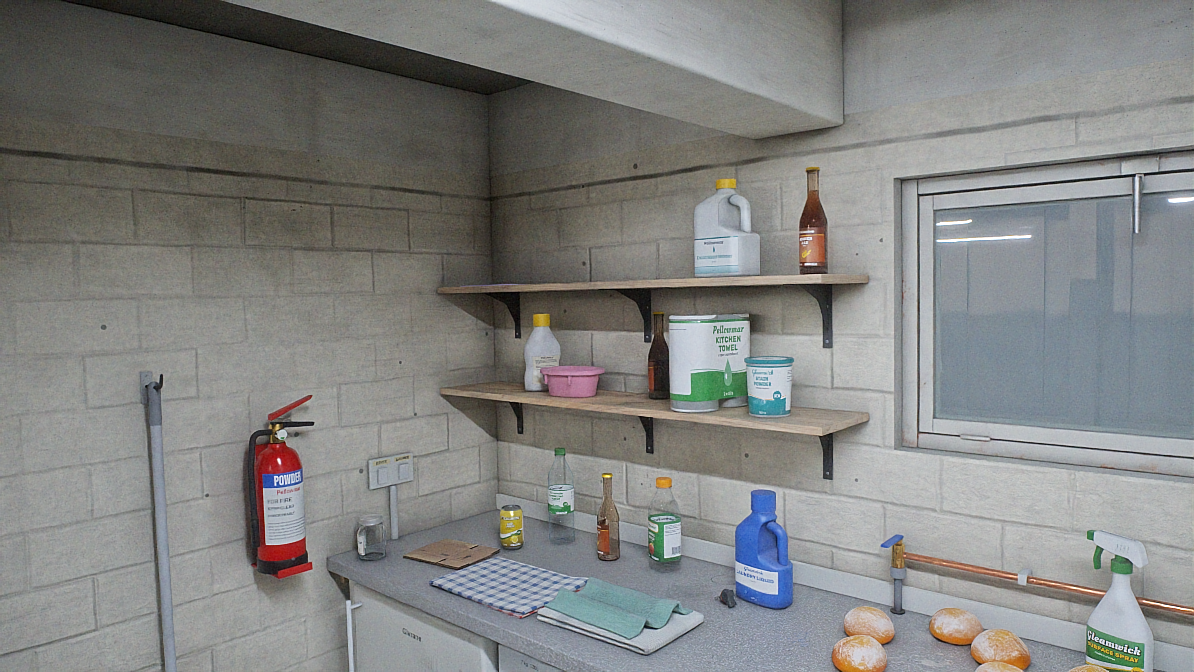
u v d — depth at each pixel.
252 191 1.978
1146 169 1.425
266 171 2.004
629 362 2.218
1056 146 1.485
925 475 1.683
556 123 2.360
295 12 1.003
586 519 2.338
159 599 1.826
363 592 2.077
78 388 1.695
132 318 1.774
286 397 2.057
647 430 2.171
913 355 1.732
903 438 1.756
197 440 1.888
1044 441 1.569
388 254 2.283
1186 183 1.392
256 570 2.002
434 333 2.412
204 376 1.898
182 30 1.841
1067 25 1.460
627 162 2.186
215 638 1.926
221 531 1.934
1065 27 1.463
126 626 1.773
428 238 2.389
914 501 1.702
